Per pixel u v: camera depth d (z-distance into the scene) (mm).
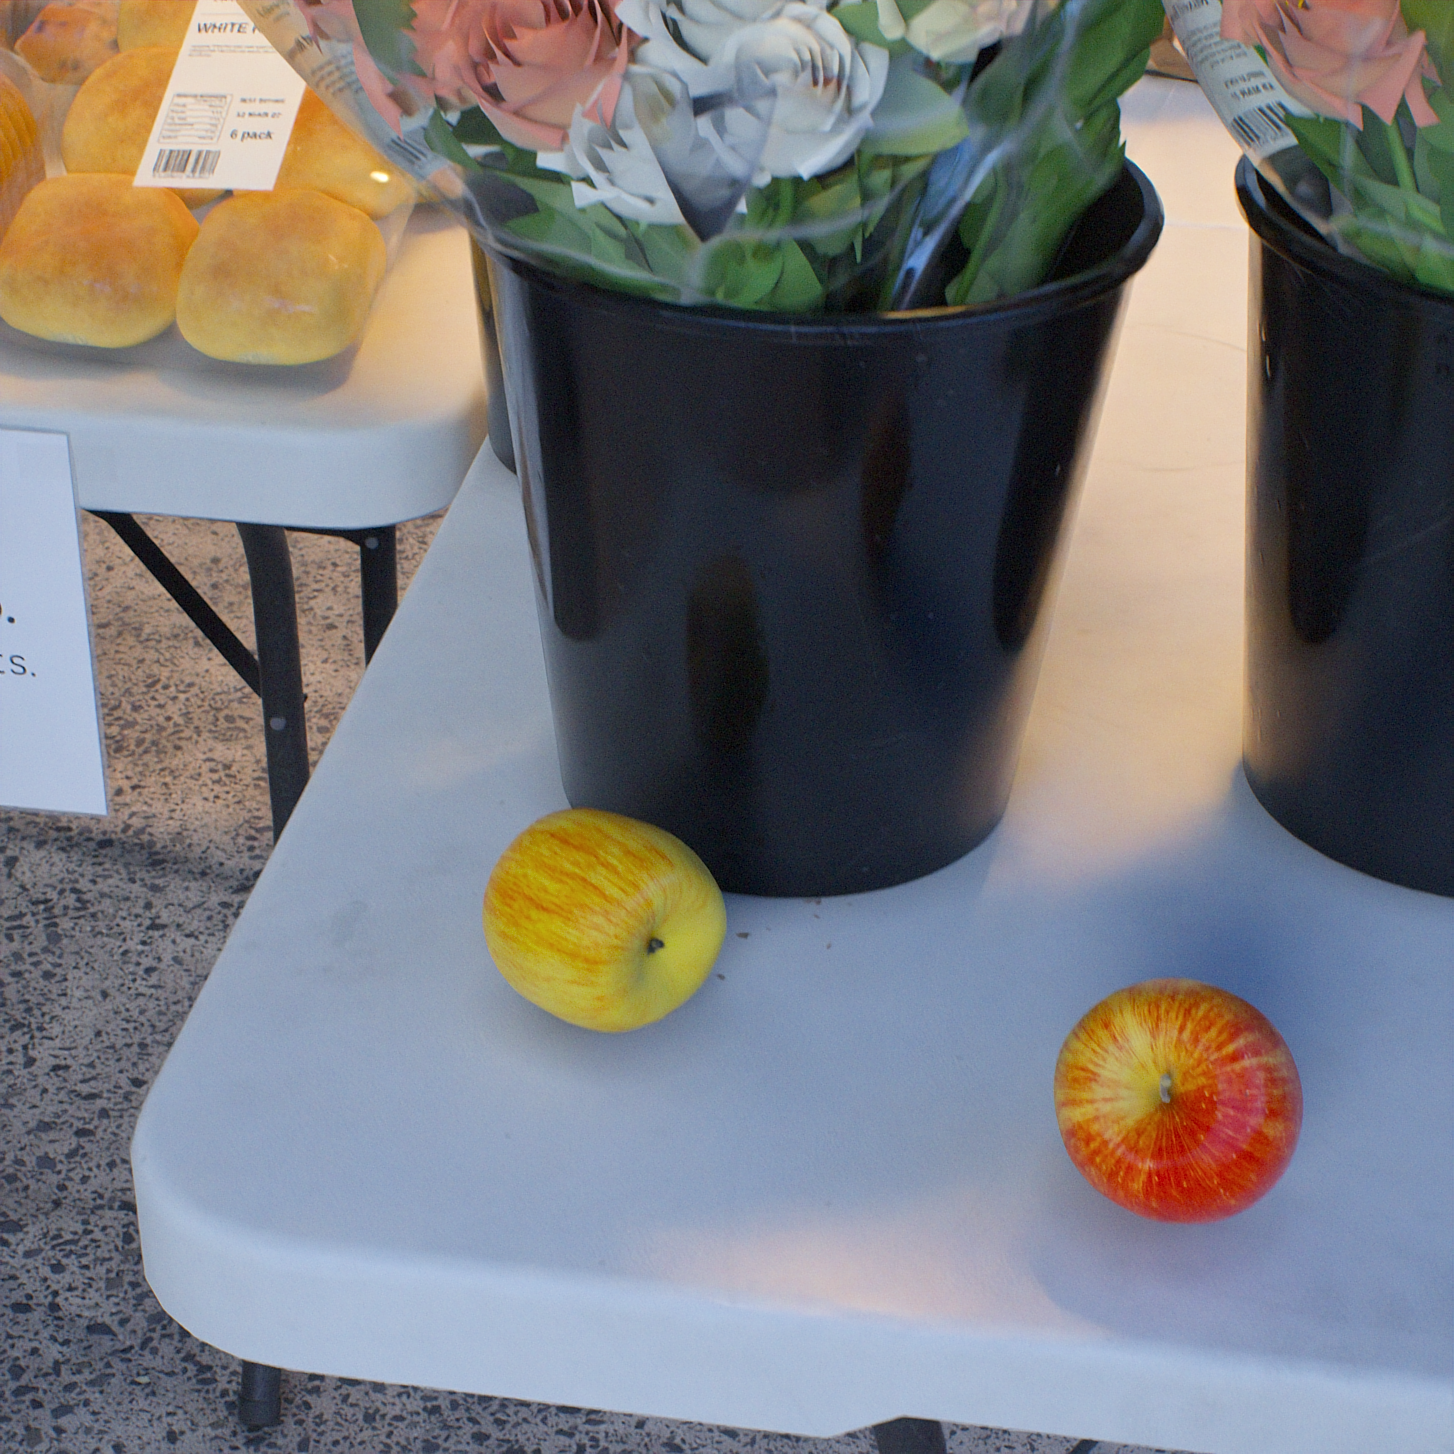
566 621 972
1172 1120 820
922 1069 918
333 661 2650
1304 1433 814
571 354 891
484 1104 900
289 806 1733
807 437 873
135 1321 1901
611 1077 912
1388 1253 847
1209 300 1462
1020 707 998
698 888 904
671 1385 844
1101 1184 828
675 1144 884
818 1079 913
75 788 1444
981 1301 826
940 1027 937
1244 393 1366
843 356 855
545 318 893
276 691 1683
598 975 891
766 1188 867
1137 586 1199
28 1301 1915
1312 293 910
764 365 858
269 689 1684
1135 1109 822
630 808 998
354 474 1325
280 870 1009
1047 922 989
